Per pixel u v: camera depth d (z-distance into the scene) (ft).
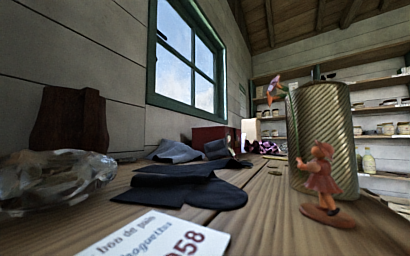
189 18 3.180
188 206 0.434
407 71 4.343
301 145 0.554
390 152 4.999
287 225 0.336
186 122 2.563
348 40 5.810
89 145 0.871
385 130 4.514
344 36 5.886
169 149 1.588
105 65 1.445
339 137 0.492
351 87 5.227
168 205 0.424
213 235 0.289
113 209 0.415
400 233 0.307
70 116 0.864
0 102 0.902
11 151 0.929
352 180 0.480
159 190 0.553
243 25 6.743
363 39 5.568
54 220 0.358
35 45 1.043
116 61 1.542
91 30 1.351
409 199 4.640
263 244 0.275
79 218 0.367
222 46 4.281
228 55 4.697
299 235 0.301
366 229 0.321
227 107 4.277
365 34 5.546
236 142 1.944
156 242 0.269
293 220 0.358
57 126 0.827
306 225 0.336
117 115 1.522
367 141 5.327
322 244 0.275
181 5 2.946
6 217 0.374
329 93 0.509
